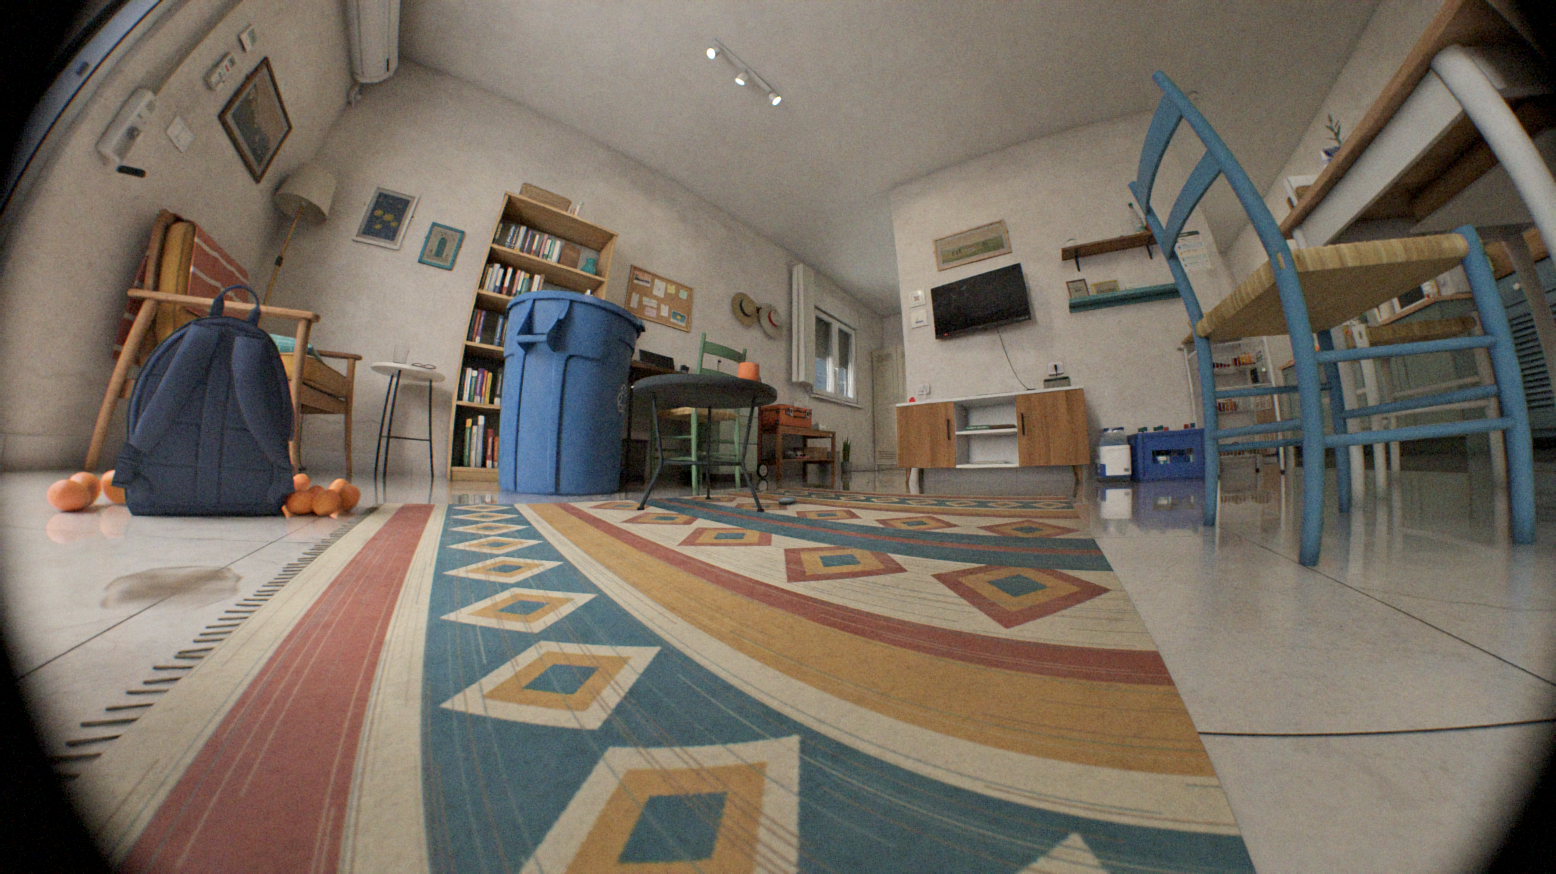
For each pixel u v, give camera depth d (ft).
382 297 3.848
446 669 0.509
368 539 1.102
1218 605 0.664
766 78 6.043
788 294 13.383
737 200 10.438
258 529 0.674
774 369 12.399
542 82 5.096
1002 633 0.886
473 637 0.678
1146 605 0.841
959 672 0.722
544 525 2.221
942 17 4.263
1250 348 3.598
